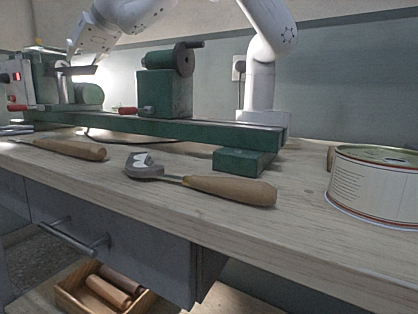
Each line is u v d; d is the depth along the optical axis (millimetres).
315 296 824
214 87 857
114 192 290
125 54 1045
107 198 300
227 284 1019
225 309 852
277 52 485
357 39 617
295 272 189
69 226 412
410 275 158
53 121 669
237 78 774
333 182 265
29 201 477
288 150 540
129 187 297
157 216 259
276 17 445
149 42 964
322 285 179
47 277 988
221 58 820
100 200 309
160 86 447
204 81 873
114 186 299
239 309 854
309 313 849
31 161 398
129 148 517
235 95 822
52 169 361
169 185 307
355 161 232
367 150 282
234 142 392
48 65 662
